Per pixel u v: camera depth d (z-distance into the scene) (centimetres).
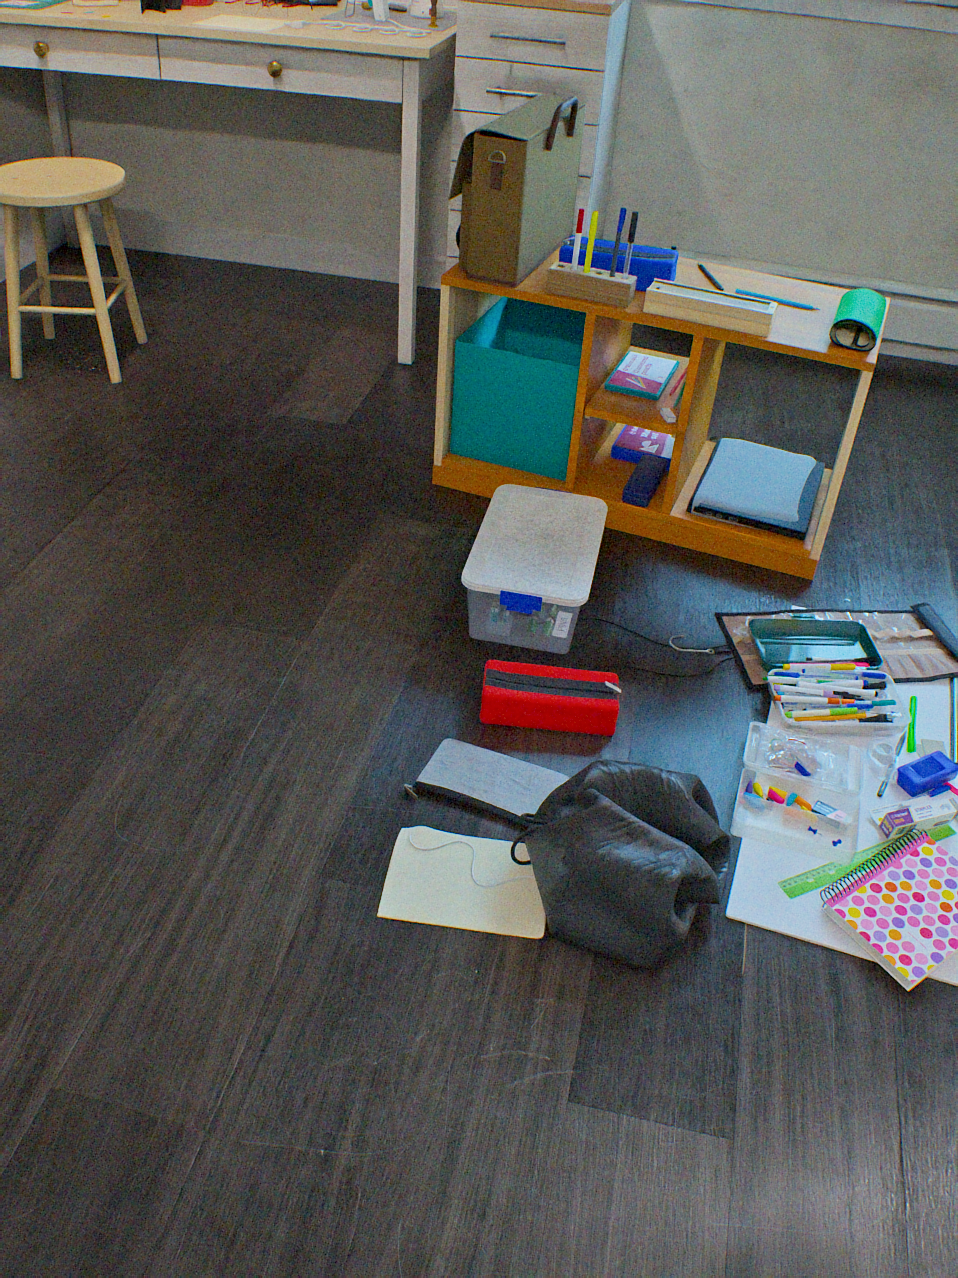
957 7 250.5
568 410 213.9
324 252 323.6
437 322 301.9
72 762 161.9
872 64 262.9
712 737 174.2
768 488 220.3
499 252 197.3
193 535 211.7
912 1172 119.1
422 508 224.0
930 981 139.4
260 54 240.8
